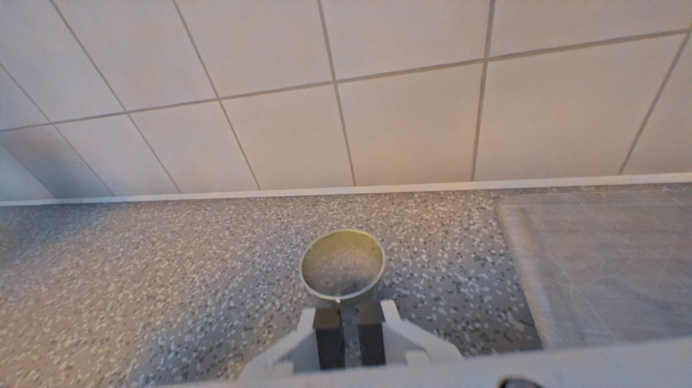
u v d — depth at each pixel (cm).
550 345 13.2
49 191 35.7
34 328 20.5
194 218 27.9
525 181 22.2
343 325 16.2
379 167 24.1
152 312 19.6
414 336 7.9
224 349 16.4
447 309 15.8
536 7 15.5
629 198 19.0
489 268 17.3
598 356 5.4
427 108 20.1
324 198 26.4
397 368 5.7
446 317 15.5
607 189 20.6
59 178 33.6
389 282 17.9
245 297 19.1
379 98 20.3
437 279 17.4
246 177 27.8
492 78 18.1
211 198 30.1
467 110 19.7
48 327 20.3
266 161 26.0
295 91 21.2
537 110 18.9
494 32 16.6
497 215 20.5
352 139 22.9
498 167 22.0
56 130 28.6
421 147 22.2
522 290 15.8
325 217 24.2
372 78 19.6
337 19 17.7
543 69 17.3
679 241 16.1
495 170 22.2
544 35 16.2
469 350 13.9
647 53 15.9
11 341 20.0
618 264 15.7
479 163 22.1
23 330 20.6
